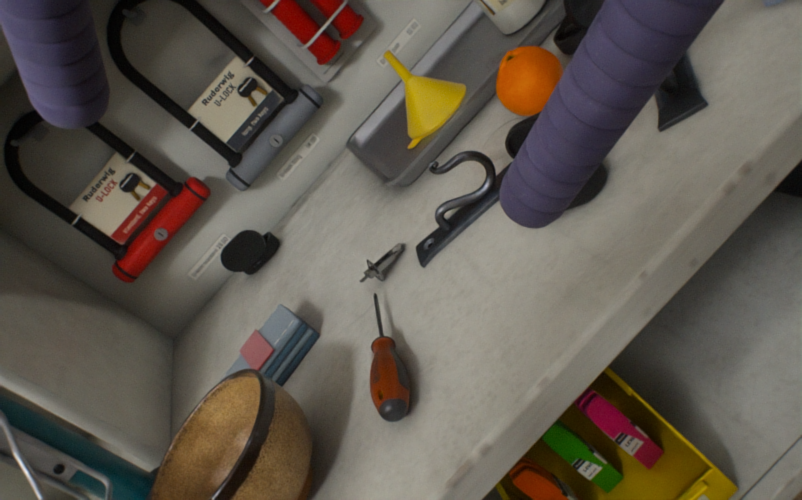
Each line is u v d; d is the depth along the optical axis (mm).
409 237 595
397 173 697
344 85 872
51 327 708
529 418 375
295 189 898
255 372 461
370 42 863
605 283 382
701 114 413
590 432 674
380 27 861
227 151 816
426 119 695
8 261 755
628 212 405
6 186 795
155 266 878
